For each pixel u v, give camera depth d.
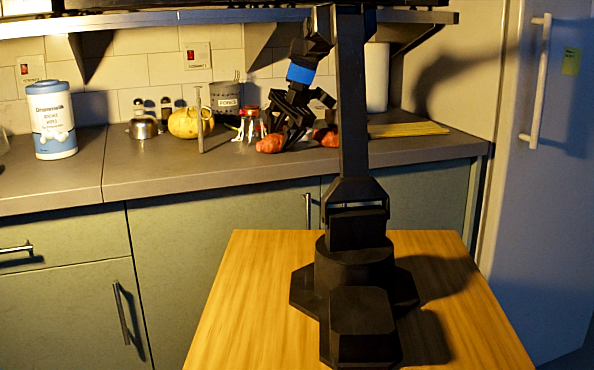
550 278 1.508
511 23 1.155
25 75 1.312
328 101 1.123
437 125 1.389
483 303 0.744
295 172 1.084
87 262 1.019
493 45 1.230
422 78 1.566
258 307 0.739
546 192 1.359
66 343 1.057
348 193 0.716
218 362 0.617
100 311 1.063
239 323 0.699
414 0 1.298
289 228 1.173
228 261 0.874
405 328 0.688
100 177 0.981
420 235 0.976
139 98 1.382
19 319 0.995
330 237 0.725
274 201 1.134
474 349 0.639
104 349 1.098
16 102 1.335
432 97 1.530
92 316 1.060
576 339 1.713
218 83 1.486
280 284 0.802
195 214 1.072
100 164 1.066
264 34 1.309
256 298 0.762
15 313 0.987
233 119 1.454
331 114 1.354
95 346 1.087
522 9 1.117
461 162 1.302
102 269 1.033
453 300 0.754
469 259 0.880
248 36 1.474
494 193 1.314
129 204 1.009
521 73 1.178
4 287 0.960
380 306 0.647
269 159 1.096
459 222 1.373
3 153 1.168
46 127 1.067
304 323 0.701
